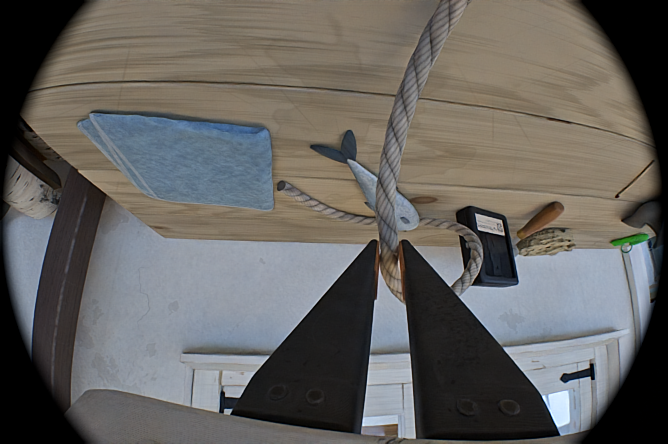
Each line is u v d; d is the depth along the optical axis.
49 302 0.351
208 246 0.493
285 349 0.082
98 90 0.170
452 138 0.227
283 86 0.180
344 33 0.143
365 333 0.090
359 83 0.176
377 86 0.178
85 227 0.413
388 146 0.153
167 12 0.127
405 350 0.470
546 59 0.151
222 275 0.479
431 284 0.116
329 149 0.236
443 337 0.082
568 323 0.518
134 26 0.131
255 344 0.448
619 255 0.592
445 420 0.055
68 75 0.154
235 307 0.464
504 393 0.060
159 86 0.172
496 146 0.236
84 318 0.425
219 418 0.051
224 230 0.436
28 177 0.365
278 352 0.081
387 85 0.177
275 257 0.501
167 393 0.406
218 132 0.200
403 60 0.159
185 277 0.471
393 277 0.175
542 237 0.435
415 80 0.138
